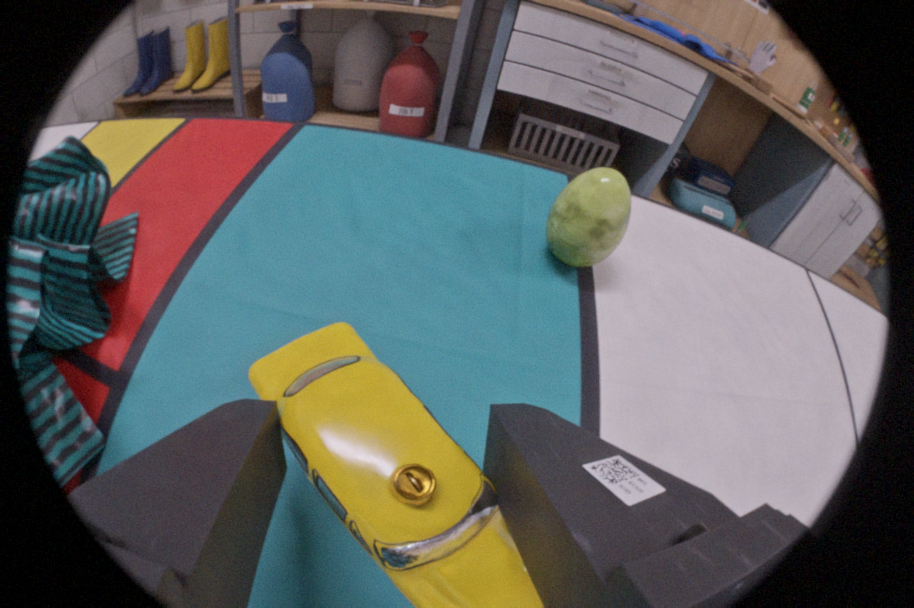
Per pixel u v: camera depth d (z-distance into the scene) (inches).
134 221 6.92
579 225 6.95
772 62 33.59
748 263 9.95
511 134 60.64
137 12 47.38
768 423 6.40
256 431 3.17
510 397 6.19
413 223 8.29
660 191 61.58
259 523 2.71
